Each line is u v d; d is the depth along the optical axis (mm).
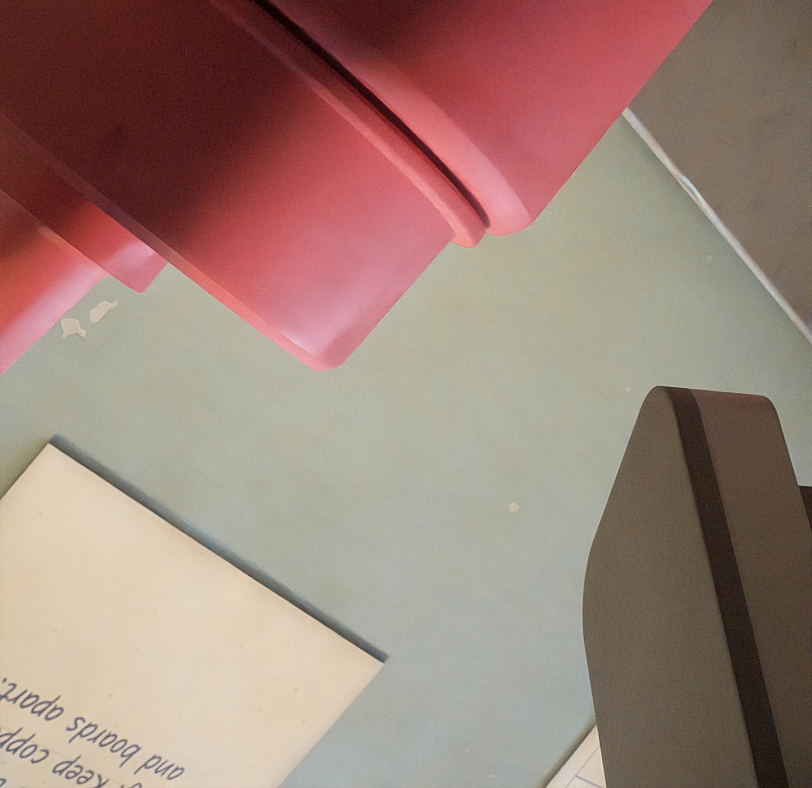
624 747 109
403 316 456
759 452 104
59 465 413
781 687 91
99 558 434
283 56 103
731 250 521
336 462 468
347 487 475
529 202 118
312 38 103
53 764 460
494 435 500
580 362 506
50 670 443
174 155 104
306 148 107
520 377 494
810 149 464
